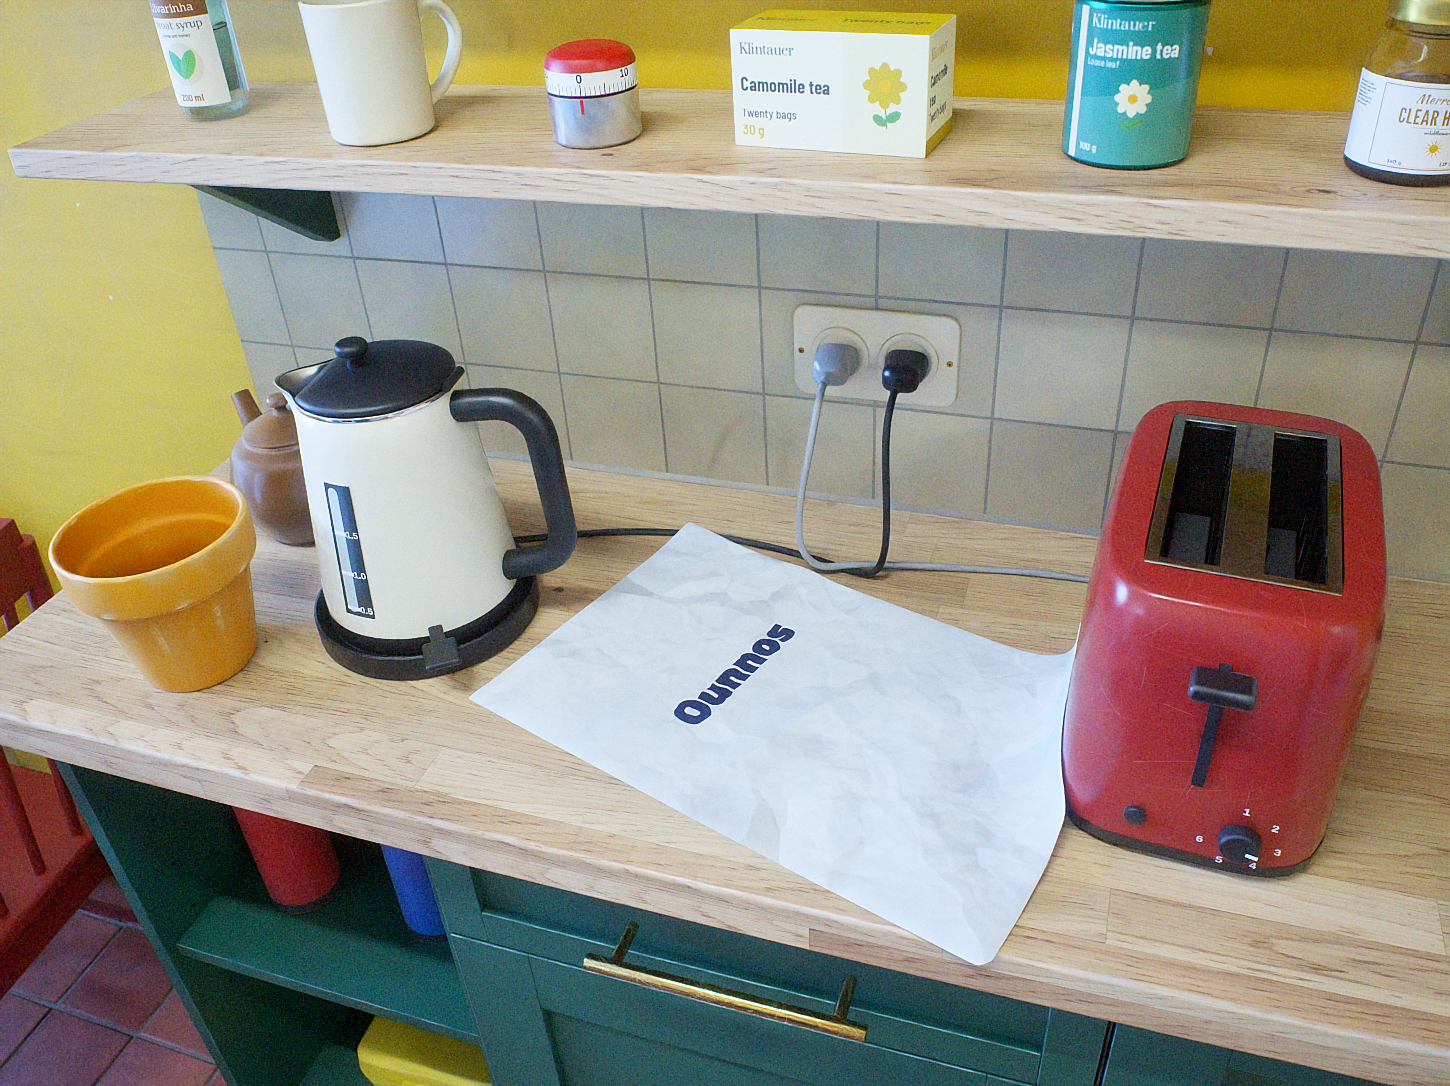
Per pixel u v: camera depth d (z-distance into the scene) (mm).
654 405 1094
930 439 1021
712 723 850
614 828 775
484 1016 998
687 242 990
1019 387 967
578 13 920
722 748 828
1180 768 680
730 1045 899
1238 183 673
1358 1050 629
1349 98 781
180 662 885
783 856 745
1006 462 1009
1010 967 681
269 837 1149
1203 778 675
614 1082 1006
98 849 1435
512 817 788
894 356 960
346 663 918
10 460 1467
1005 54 837
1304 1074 712
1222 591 638
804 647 915
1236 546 669
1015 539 1020
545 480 872
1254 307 870
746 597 971
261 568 1048
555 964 915
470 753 841
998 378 968
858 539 1033
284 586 1023
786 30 731
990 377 970
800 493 958
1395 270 823
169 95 1021
